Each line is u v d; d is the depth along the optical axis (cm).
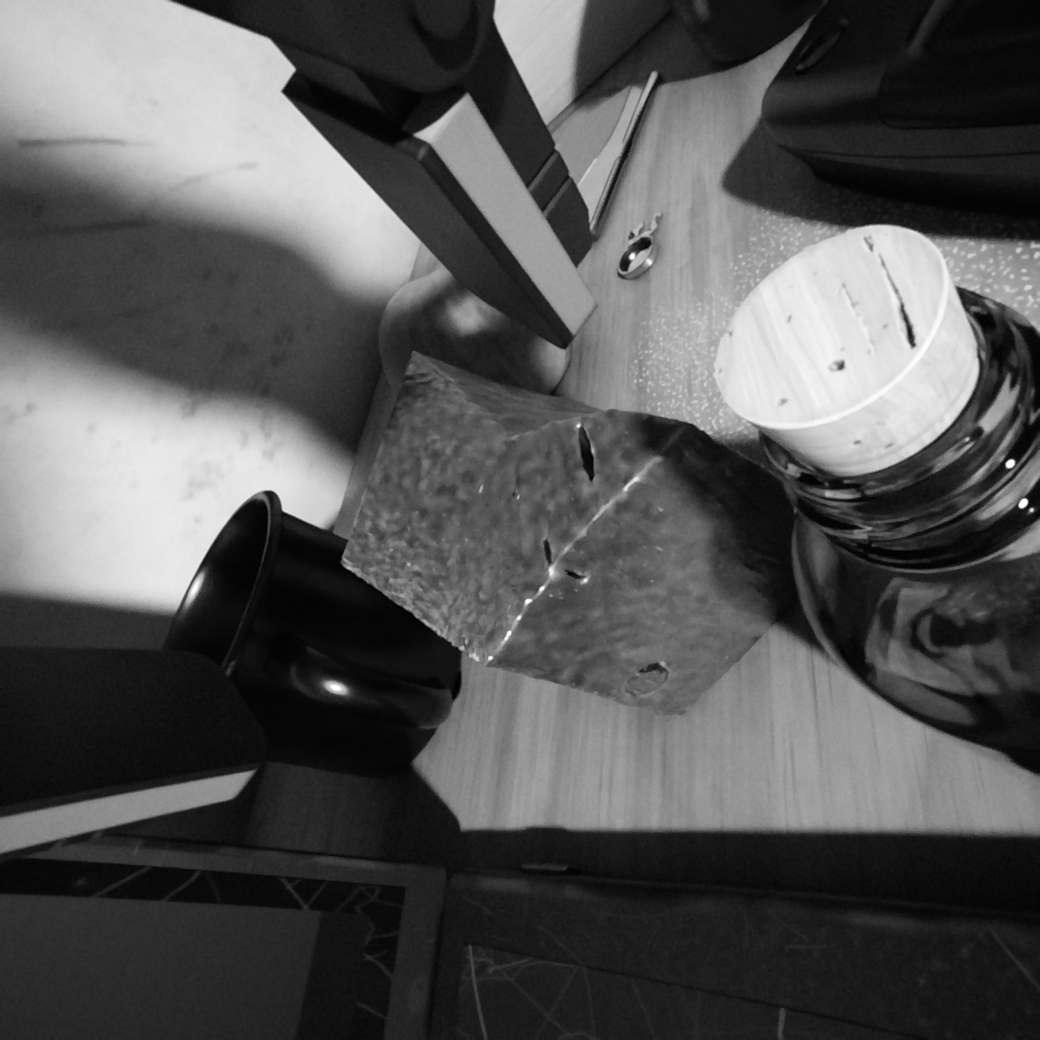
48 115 34.8
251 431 37.8
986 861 10.2
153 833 29.1
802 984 9.9
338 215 47.1
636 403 21.5
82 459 31.2
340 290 45.3
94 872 13.6
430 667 21.4
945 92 12.3
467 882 16.0
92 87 36.9
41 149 34.0
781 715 13.5
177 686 8.6
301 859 15.3
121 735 7.2
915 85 12.8
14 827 6.0
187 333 36.7
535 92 37.4
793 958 10.1
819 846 11.9
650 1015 11.4
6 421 29.6
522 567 10.5
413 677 20.9
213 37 43.7
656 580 11.4
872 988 9.3
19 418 29.9
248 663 17.7
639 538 10.5
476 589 11.1
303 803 27.0
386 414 39.0
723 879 13.0
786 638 14.1
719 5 23.3
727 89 25.5
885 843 11.2
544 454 11.2
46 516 29.6
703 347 20.1
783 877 12.2
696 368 20.0
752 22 23.4
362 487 36.9
